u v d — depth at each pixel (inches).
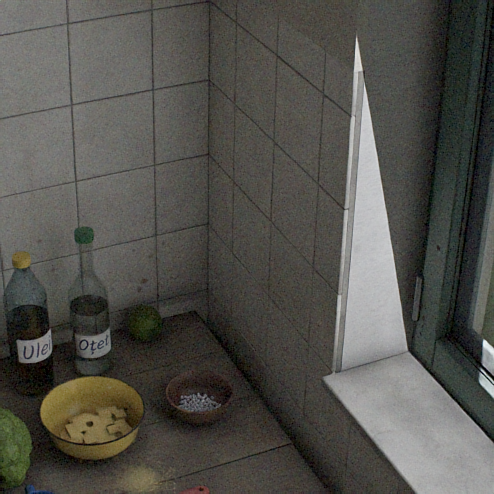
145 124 82.36
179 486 75.91
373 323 73.74
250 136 78.14
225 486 76.02
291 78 70.43
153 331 87.58
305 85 68.90
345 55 63.55
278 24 70.58
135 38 78.51
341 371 74.62
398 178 68.44
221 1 77.61
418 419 70.67
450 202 66.43
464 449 68.37
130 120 81.65
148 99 81.42
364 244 69.93
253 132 77.54
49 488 75.33
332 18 63.93
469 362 69.39
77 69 77.79
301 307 76.54
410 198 69.67
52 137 79.61
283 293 78.78
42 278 85.16
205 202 88.12
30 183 80.68
